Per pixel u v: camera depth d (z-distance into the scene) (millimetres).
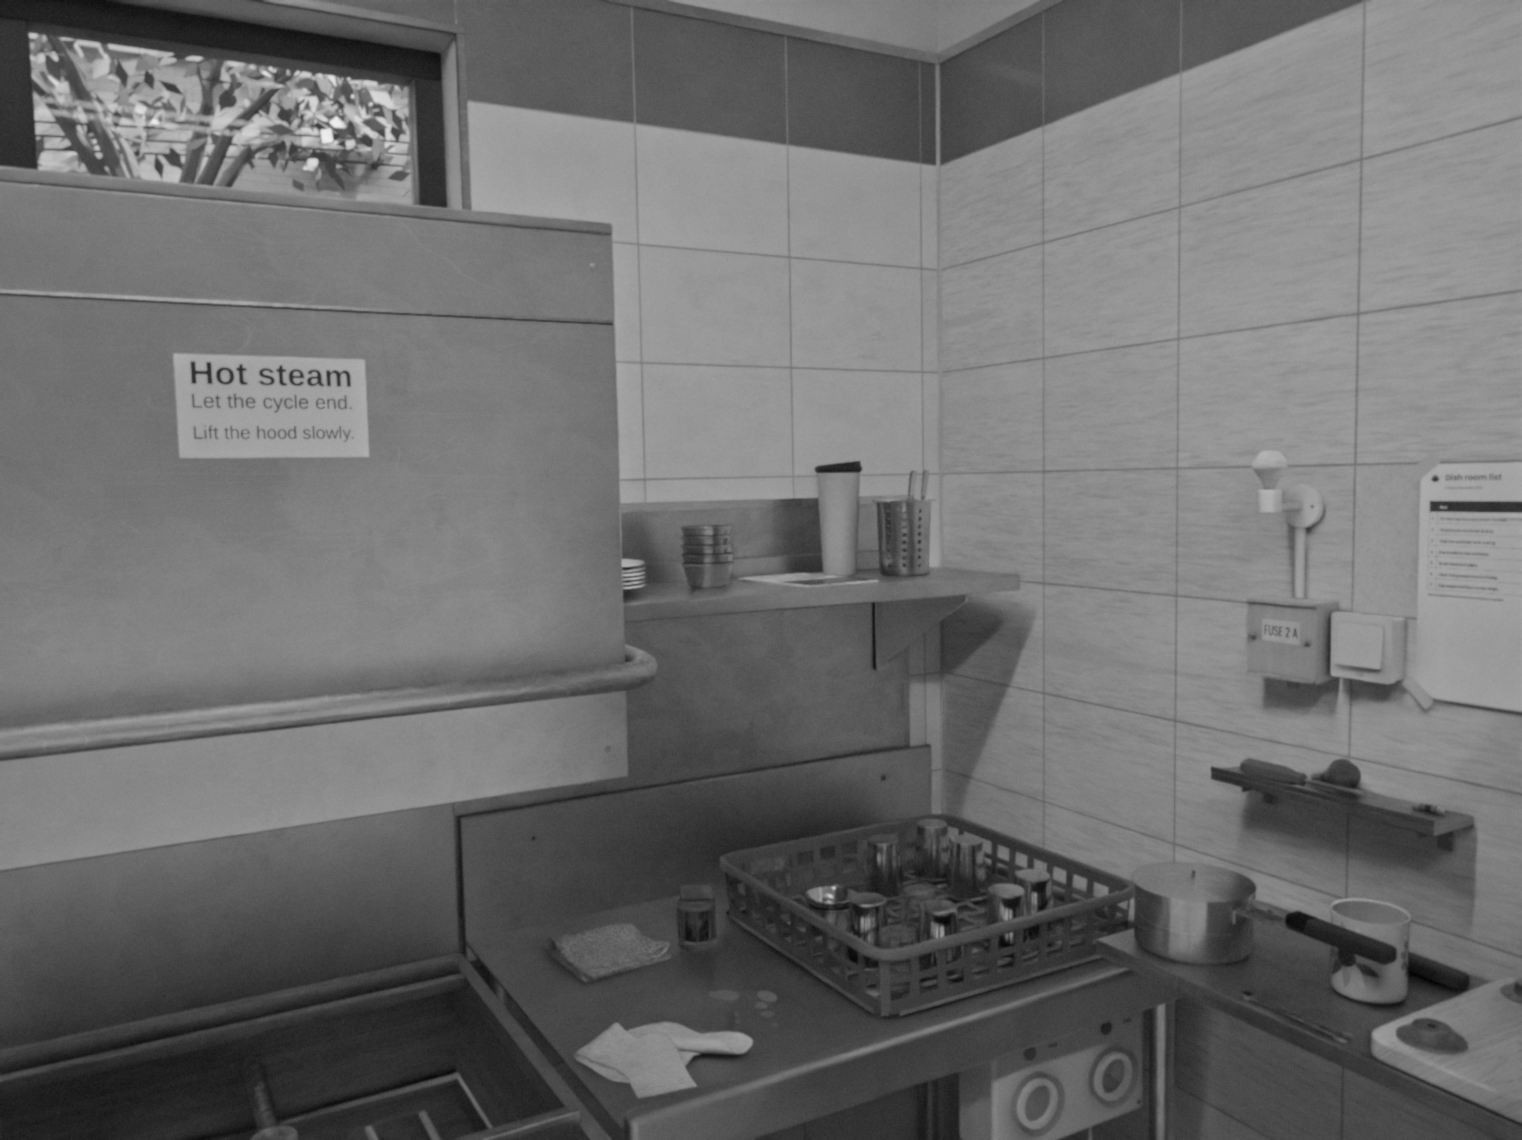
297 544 1088
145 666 1033
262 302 1062
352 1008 1706
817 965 1753
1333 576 1631
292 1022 1666
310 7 1748
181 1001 1695
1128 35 1890
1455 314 1466
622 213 2008
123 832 1033
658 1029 1576
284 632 1087
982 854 2050
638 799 2065
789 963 1808
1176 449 1854
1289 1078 1738
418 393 1133
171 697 1045
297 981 1771
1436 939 1532
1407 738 1551
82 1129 1624
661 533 2078
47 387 985
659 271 2047
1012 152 2138
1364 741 1604
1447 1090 1208
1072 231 2021
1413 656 1537
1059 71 2025
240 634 1069
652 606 1743
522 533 1192
